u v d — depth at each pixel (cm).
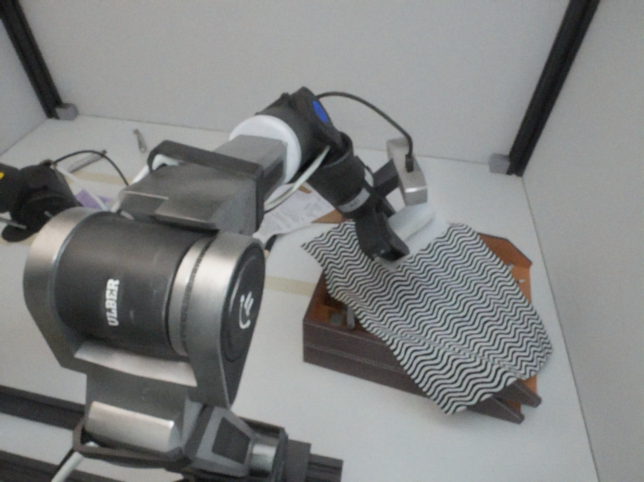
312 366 64.5
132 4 92.4
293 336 68.2
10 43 100.1
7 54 99.8
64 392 60.2
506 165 100.0
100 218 18.9
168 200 19.1
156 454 19.4
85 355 19.3
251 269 18.6
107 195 92.3
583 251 67.2
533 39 82.7
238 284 17.1
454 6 81.3
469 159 105.0
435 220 55.3
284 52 94.2
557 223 78.2
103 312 17.0
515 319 62.4
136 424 19.0
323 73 96.1
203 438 22.1
